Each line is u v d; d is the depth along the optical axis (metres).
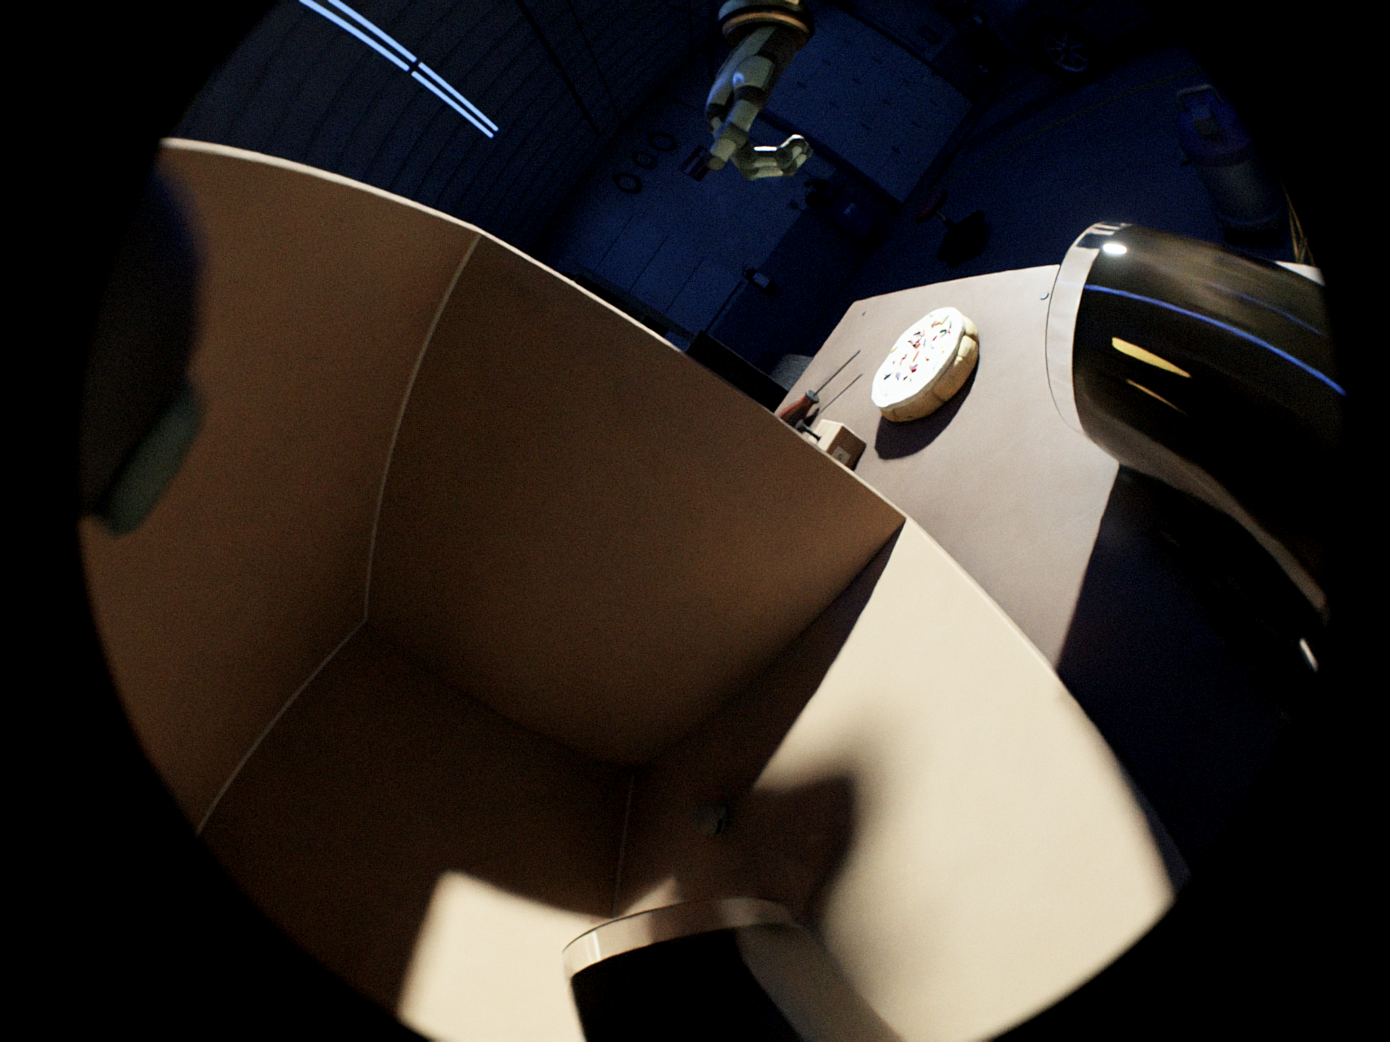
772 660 0.191
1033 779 0.052
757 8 0.122
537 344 0.142
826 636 0.169
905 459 0.219
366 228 0.070
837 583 0.176
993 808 0.055
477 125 1.902
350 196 0.056
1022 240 1.428
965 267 1.917
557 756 0.209
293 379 0.072
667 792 0.182
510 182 2.958
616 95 3.130
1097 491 0.092
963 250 2.034
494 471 0.158
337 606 0.148
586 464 0.157
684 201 4.264
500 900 0.094
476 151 2.210
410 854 0.087
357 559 0.159
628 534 0.167
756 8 0.122
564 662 0.192
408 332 0.123
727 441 0.155
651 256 4.476
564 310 0.138
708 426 0.153
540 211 3.864
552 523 0.165
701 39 3.172
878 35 3.118
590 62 2.316
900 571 0.152
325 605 0.134
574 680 0.197
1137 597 0.061
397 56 0.820
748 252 4.487
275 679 0.089
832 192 3.802
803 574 0.174
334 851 0.055
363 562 0.167
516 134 2.455
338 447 0.111
